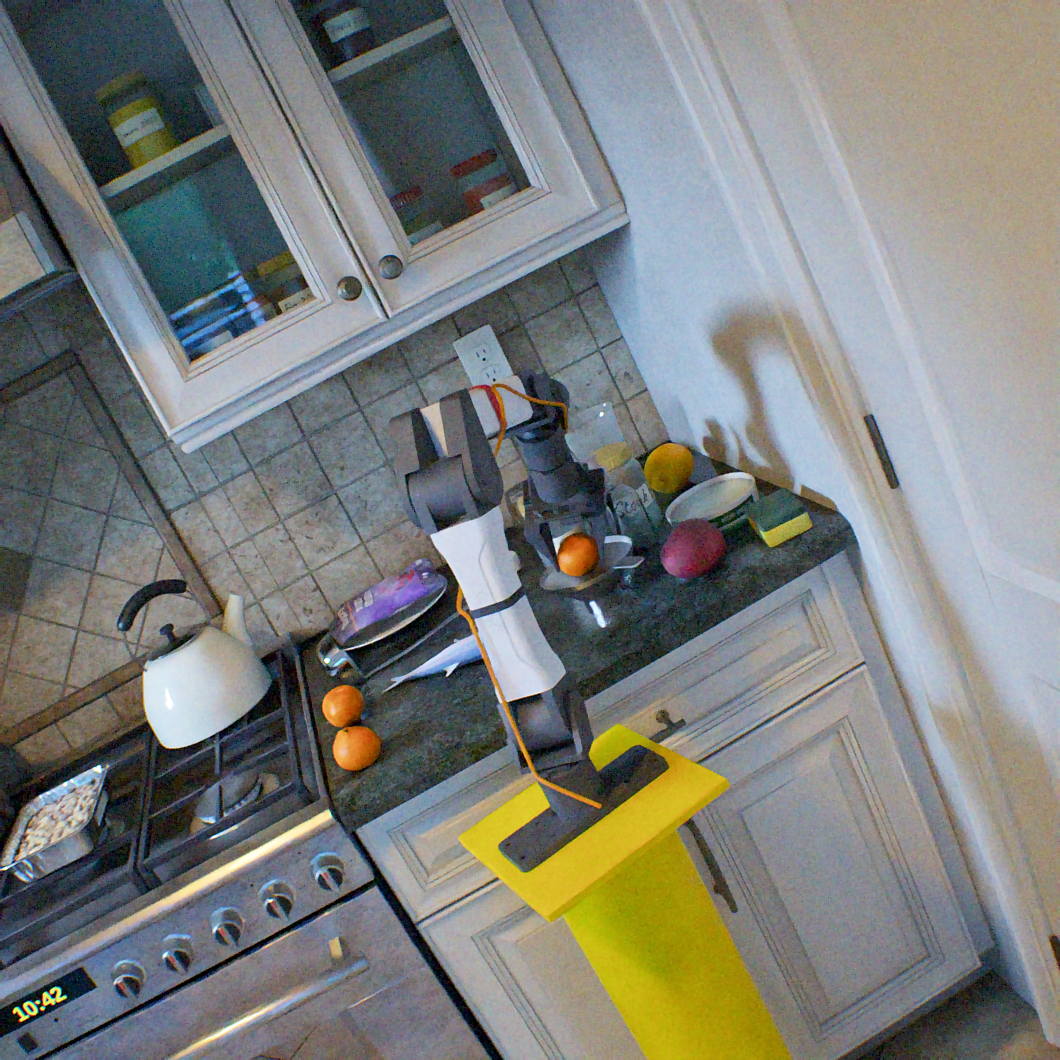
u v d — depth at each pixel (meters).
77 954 1.386
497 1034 1.604
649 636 1.508
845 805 1.661
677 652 1.552
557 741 1.278
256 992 1.465
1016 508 1.110
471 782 1.514
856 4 0.925
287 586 2.039
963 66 0.842
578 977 1.613
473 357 2.018
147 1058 1.447
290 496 2.009
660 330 1.881
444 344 2.020
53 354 1.870
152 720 1.765
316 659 1.962
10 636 1.939
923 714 1.634
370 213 1.620
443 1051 1.546
